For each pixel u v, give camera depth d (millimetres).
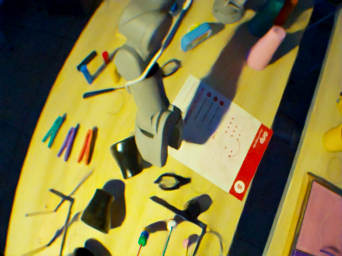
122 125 640
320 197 749
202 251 737
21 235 543
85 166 611
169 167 693
